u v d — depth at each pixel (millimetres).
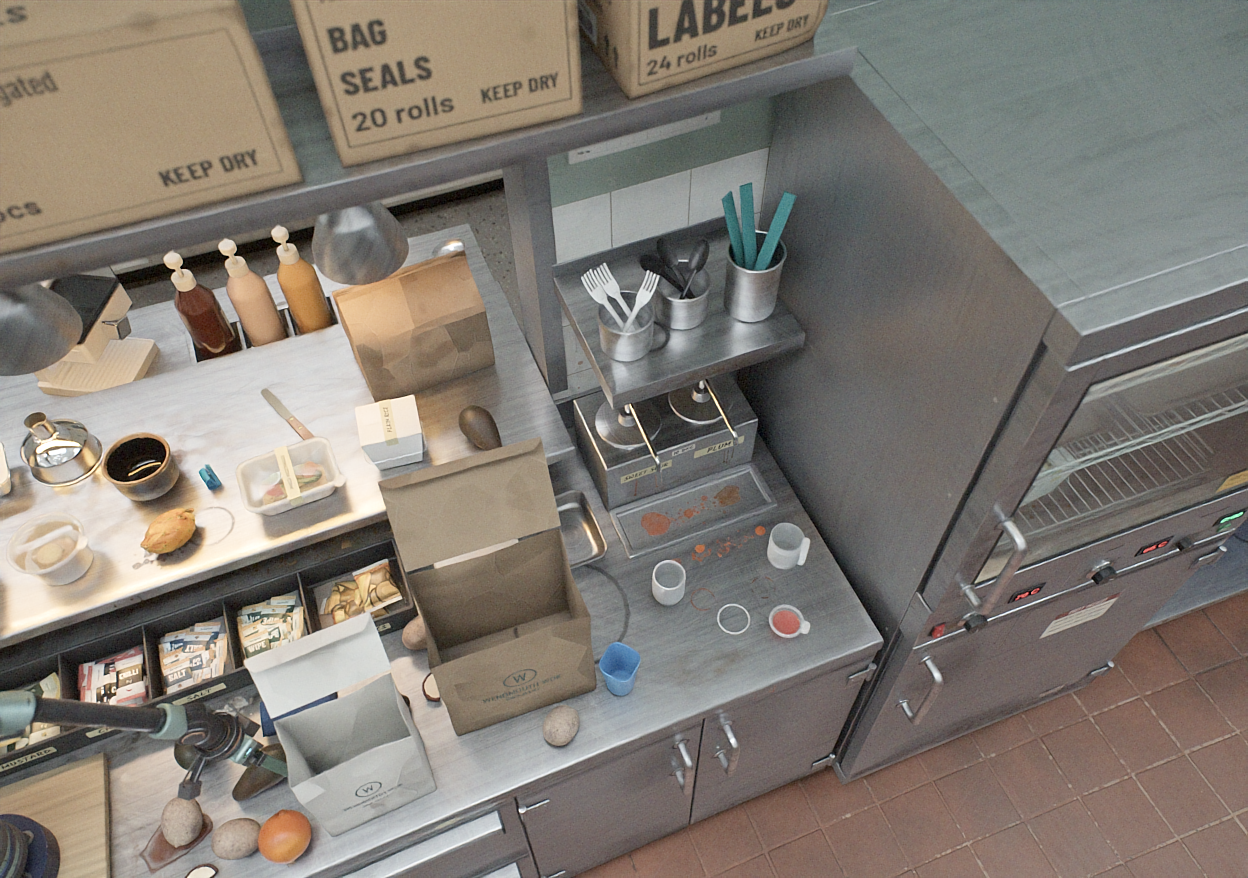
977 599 1683
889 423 1660
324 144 1226
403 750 1567
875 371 1649
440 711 1836
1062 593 1933
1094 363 1221
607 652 1800
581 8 1319
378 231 1655
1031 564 1733
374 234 1650
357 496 1930
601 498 2091
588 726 1816
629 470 1978
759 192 1882
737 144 1769
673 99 1277
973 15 1532
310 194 1184
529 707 1806
